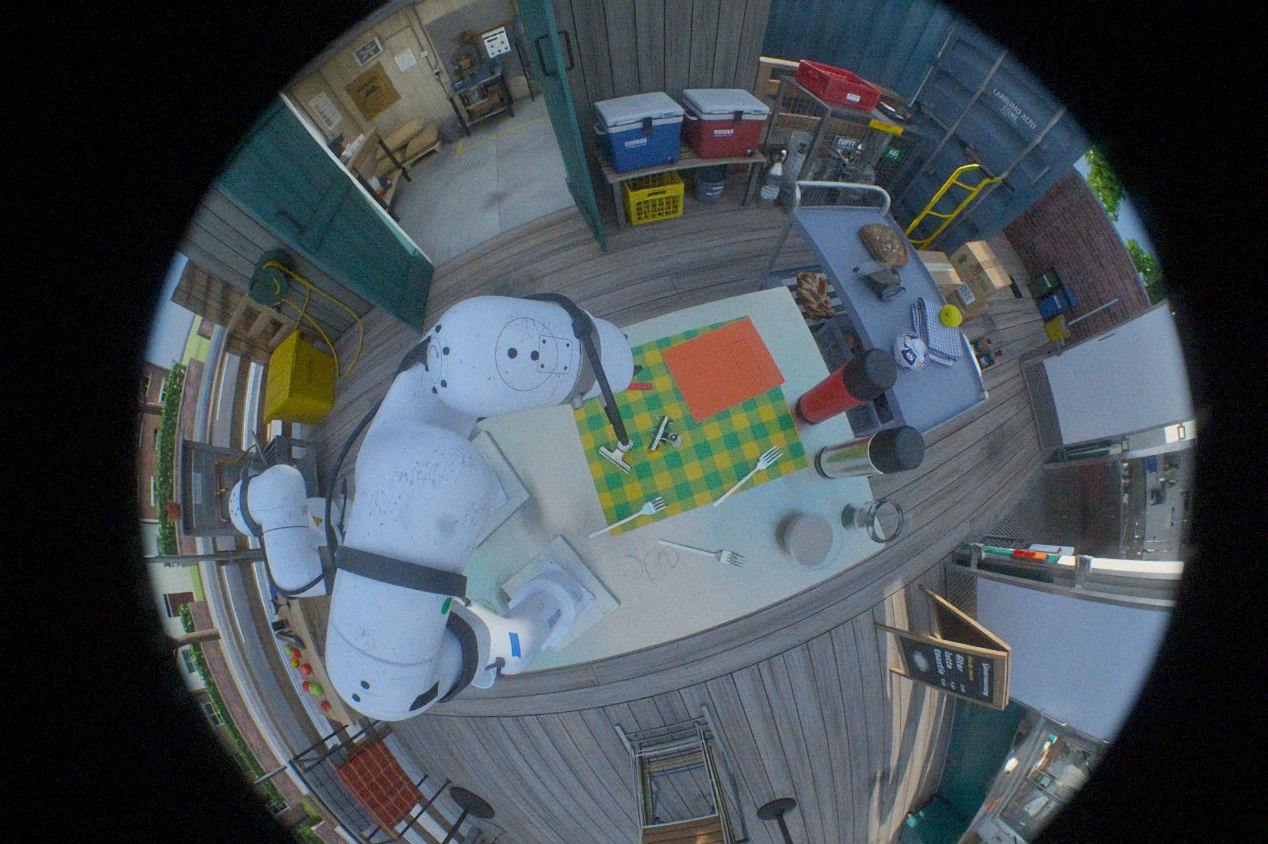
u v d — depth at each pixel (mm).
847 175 1418
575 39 526
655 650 1418
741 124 1016
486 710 1356
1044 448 1457
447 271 1652
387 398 162
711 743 1348
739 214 1685
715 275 1626
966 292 1066
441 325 139
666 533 638
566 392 206
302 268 861
